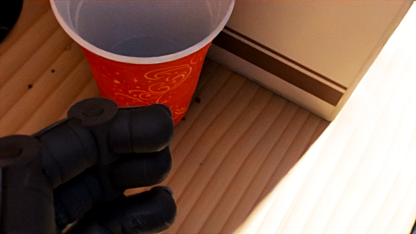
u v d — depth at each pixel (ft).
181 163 0.999
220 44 1.042
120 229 0.579
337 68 0.915
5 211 0.392
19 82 1.050
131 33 0.992
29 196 0.410
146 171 0.551
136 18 0.961
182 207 0.960
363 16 0.787
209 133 1.033
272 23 0.908
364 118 1.077
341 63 0.899
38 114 1.021
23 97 1.035
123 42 0.998
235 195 0.979
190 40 0.958
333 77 0.940
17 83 1.048
